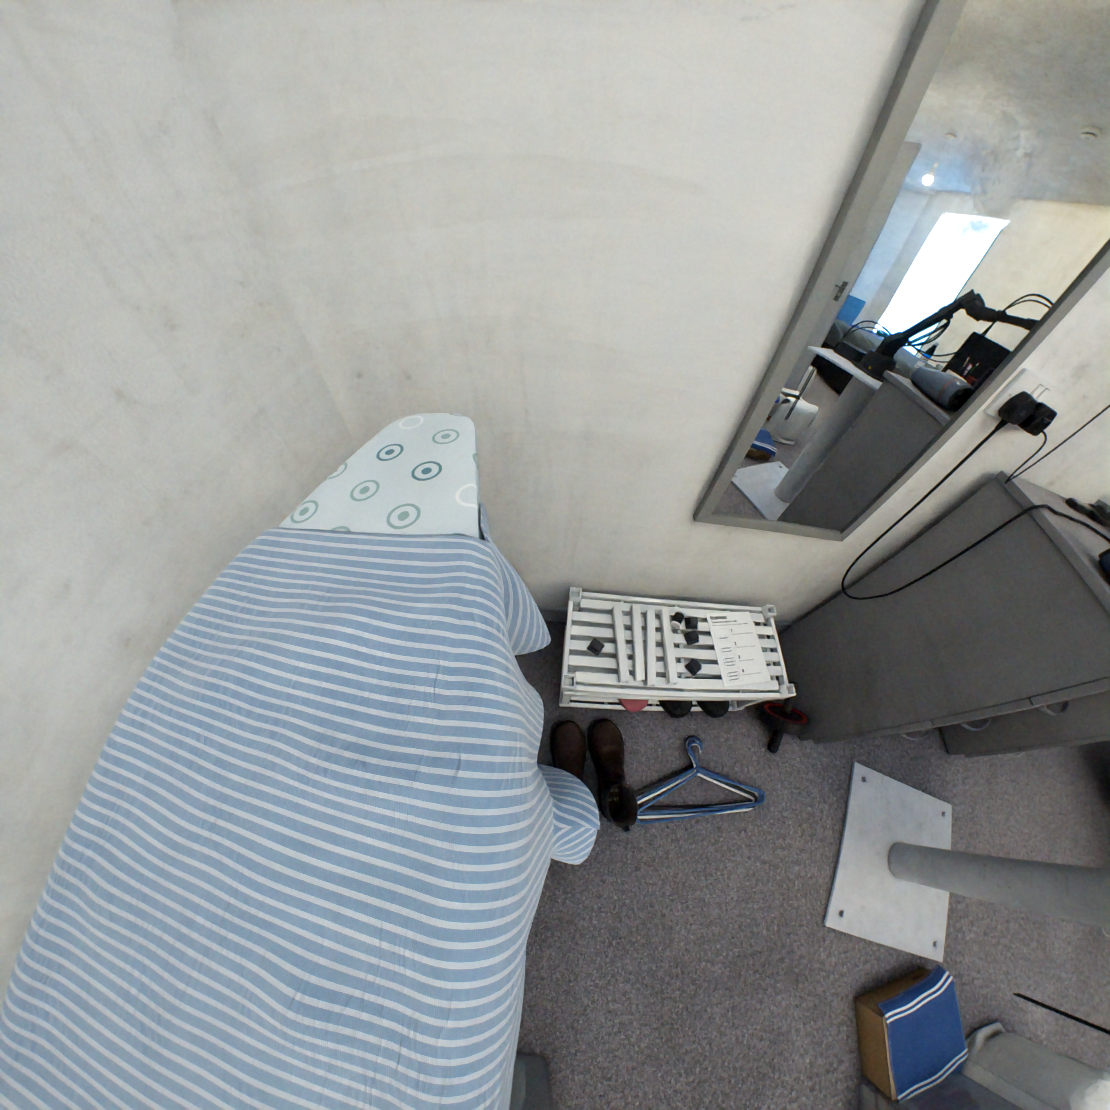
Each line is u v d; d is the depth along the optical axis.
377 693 0.187
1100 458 0.290
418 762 0.161
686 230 0.242
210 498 0.260
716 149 0.176
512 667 0.226
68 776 0.118
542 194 0.225
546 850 0.215
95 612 0.153
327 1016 0.079
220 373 0.240
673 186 0.209
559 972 0.531
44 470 0.110
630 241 0.259
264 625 0.201
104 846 0.098
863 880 0.607
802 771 0.824
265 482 0.334
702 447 0.483
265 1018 0.073
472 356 0.384
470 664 0.198
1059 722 0.478
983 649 0.395
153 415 0.184
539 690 0.969
